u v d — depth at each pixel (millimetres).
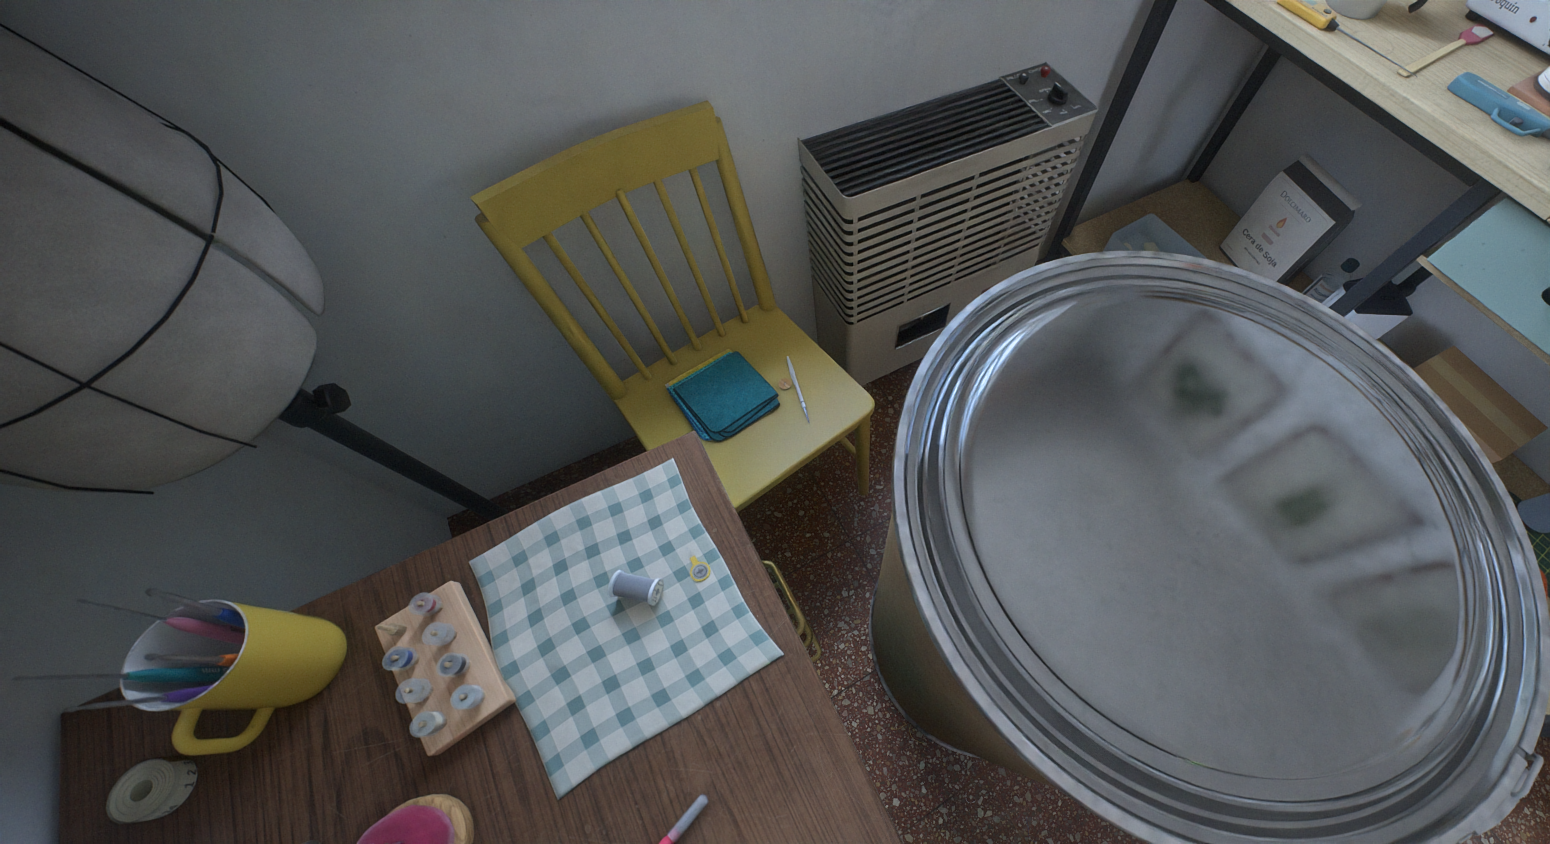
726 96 803
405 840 409
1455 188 1216
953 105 988
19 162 339
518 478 1249
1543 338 778
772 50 785
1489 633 435
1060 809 1137
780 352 1045
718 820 464
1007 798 1140
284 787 454
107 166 380
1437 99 772
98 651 525
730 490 916
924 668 584
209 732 467
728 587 547
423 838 412
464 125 668
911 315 1246
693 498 587
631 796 467
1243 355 541
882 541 1364
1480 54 836
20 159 340
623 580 519
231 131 569
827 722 502
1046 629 411
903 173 899
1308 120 1395
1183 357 535
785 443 961
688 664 514
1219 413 508
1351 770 384
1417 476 493
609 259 817
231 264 440
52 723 471
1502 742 404
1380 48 824
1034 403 499
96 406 377
